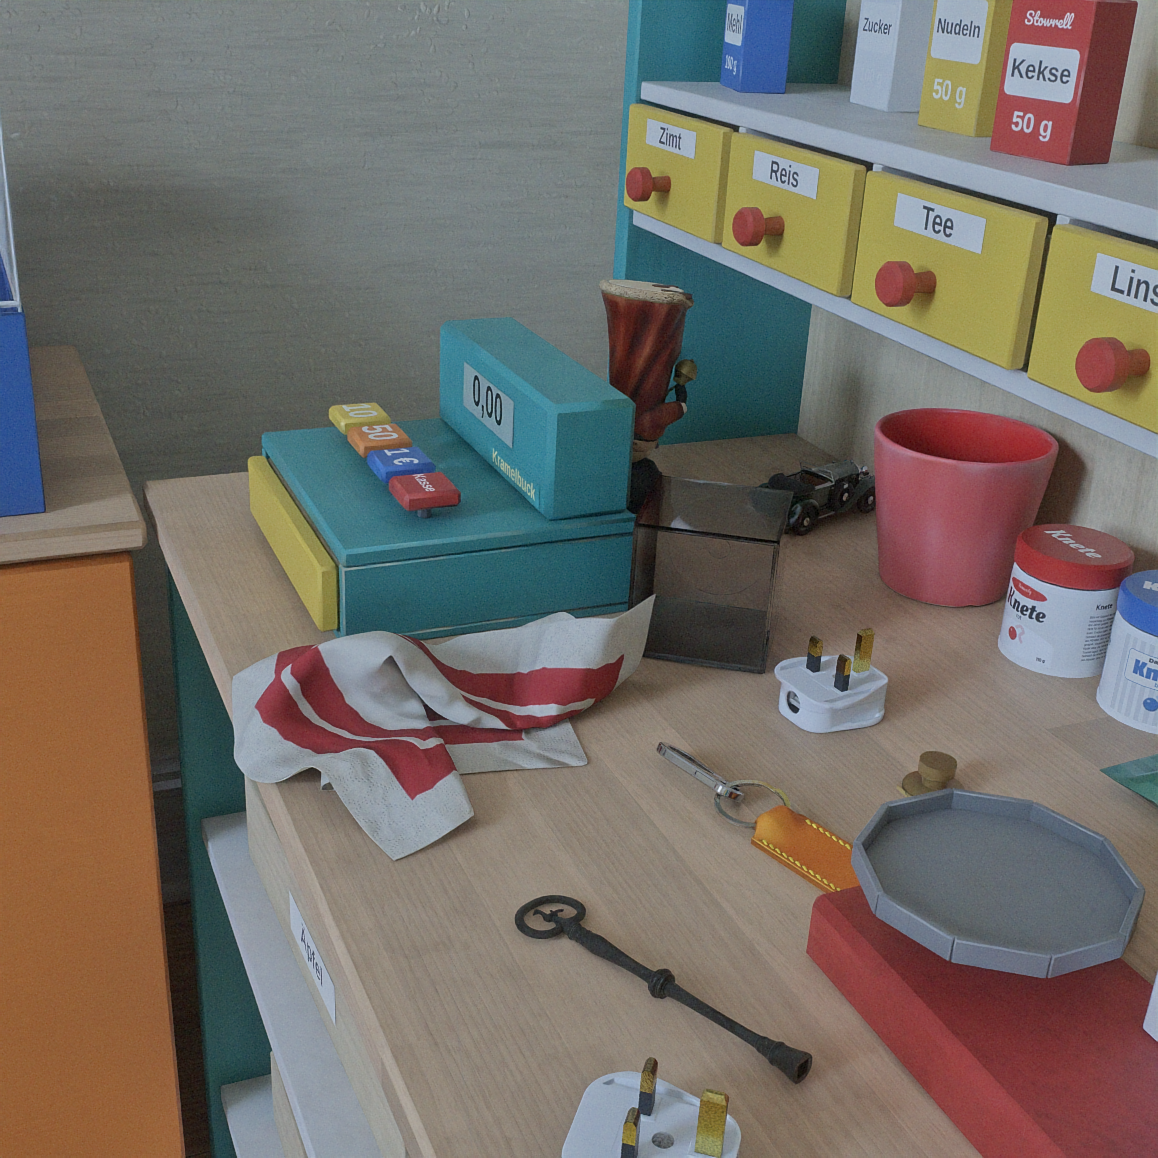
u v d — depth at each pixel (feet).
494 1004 1.712
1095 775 2.262
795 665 2.424
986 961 1.515
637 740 2.291
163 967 3.469
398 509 2.627
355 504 2.639
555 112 4.594
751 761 2.250
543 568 2.612
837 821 2.108
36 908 3.270
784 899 1.929
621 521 2.641
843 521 3.208
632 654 2.392
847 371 3.526
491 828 2.047
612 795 2.142
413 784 2.072
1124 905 1.622
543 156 4.637
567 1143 1.435
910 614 2.777
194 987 4.705
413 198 4.523
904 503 2.741
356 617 2.500
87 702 3.121
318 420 4.689
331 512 2.598
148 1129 3.644
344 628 2.501
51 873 3.250
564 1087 1.594
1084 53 2.199
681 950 1.821
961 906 1.607
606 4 4.520
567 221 4.758
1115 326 1.948
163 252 4.287
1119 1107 1.470
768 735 2.326
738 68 3.083
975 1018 1.584
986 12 2.478
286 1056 2.801
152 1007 3.502
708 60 3.267
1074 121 2.239
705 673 2.512
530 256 4.755
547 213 4.719
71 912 3.310
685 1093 1.502
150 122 4.129
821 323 3.606
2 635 2.987
